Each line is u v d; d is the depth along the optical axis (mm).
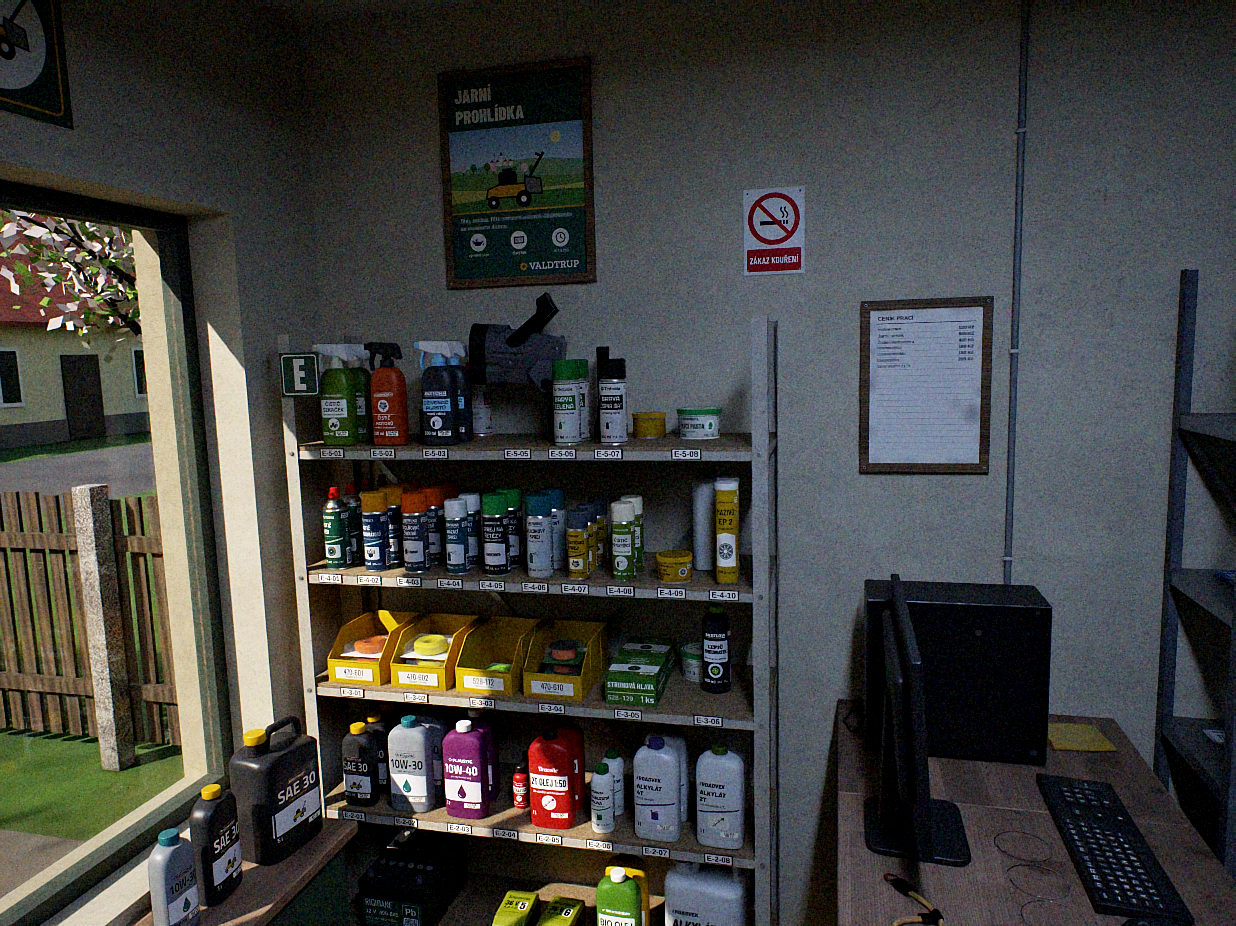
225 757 2310
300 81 2398
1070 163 1972
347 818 2282
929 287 2081
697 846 2063
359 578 2177
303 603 2225
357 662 2228
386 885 2301
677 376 2261
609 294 2277
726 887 2081
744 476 2238
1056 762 1887
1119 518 2044
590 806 2258
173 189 1942
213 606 2262
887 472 2161
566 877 2538
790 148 2118
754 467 1890
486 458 2050
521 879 2551
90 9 1725
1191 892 1433
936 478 2134
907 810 1683
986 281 2048
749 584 1973
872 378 2132
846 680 2256
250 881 1957
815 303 2151
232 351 2181
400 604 2556
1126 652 2078
